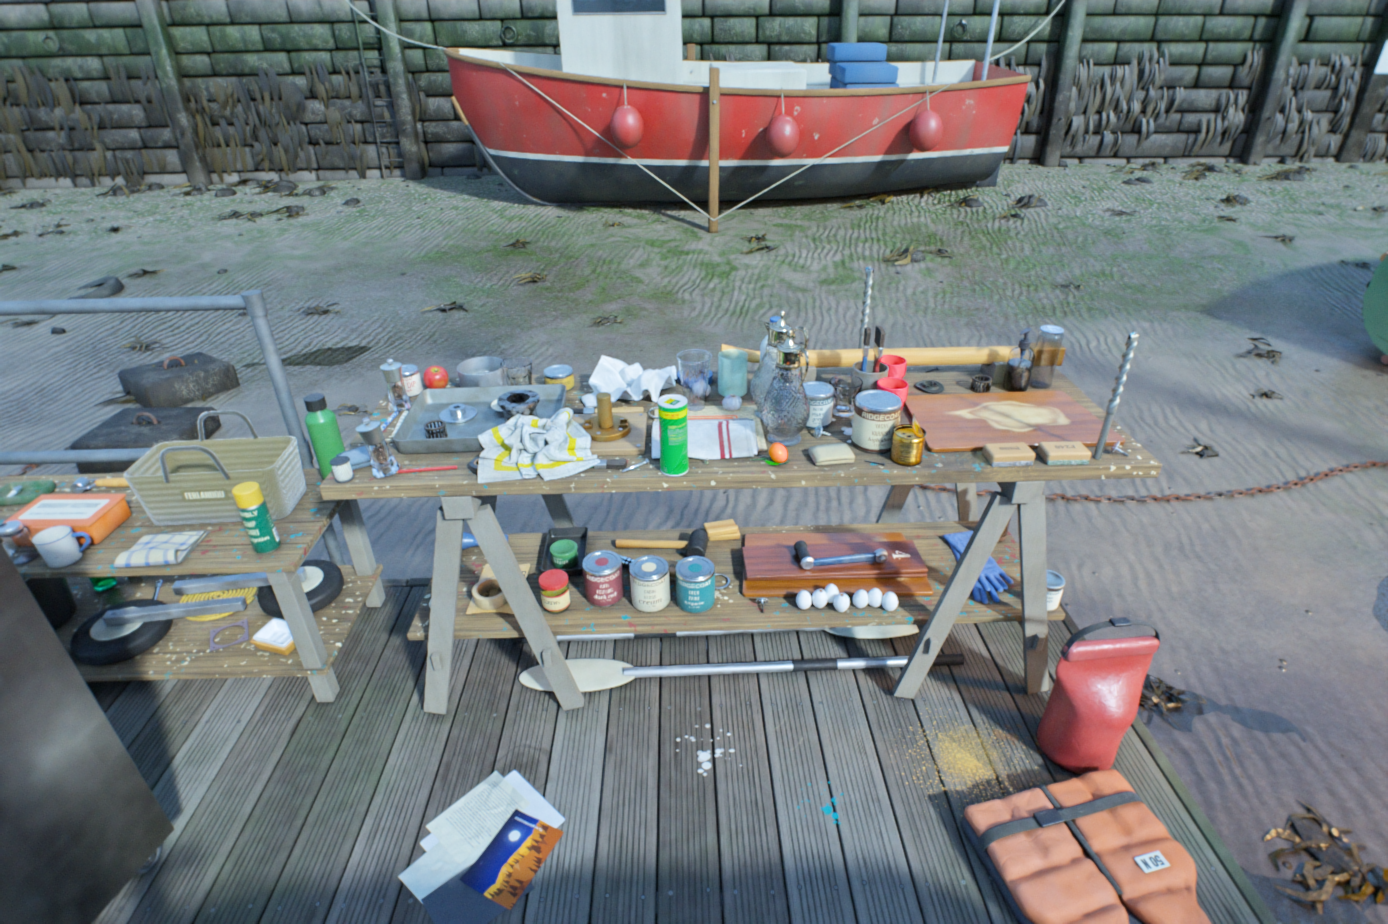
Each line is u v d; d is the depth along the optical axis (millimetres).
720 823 1835
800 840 1795
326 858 1763
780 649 2351
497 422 1964
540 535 2433
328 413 2170
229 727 2100
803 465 1763
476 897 1679
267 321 2145
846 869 1743
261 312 2115
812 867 1736
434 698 2098
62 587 2254
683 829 1822
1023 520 1852
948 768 1964
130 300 2088
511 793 1910
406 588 2625
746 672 2251
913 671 2109
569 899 1676
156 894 1687
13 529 1874
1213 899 1656
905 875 1716
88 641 2120
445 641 1990
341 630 2243
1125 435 1877
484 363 2194
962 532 2391
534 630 1981
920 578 2202
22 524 1951
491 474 1724
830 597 2106
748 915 1641
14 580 1326
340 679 2256
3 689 1324
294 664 2122
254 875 1727
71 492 2217
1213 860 1735
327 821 1847
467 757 2009
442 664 2027
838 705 2153
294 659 2139
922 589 2159
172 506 2024
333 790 1923
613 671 2248
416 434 1910
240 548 1967
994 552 2330
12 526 1880
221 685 2242
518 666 2299
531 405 1849
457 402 2068
